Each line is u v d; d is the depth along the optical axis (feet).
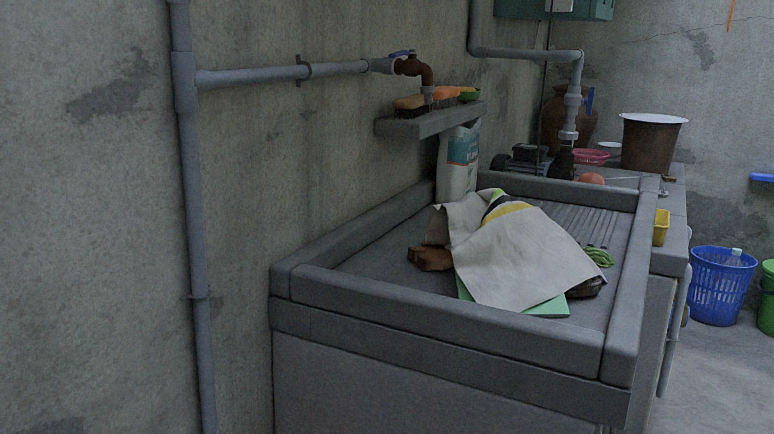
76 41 1.892
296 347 3.133
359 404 3.047
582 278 3.122
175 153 2.362
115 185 2.122
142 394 2.414
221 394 2.902
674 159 8.554
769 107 7.878
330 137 3.454
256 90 2.761
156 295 2.395
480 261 3.087
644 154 7.578
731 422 6.132
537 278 3.119
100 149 2.040
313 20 3.095
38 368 1.961
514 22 6.859
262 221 2.976
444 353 2.734
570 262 3.184
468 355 2.680
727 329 8.086
